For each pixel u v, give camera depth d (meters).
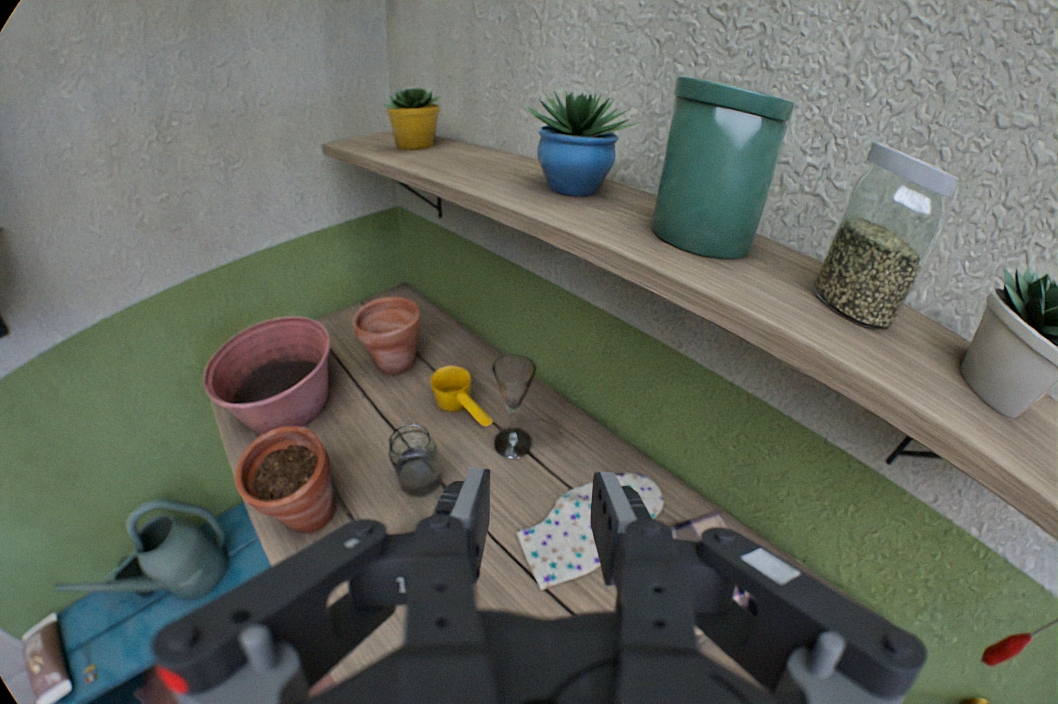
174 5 0.349
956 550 0.304
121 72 0.345
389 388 0.705
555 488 0.571
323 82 0.616
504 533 0.510
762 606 0.068
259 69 0.518
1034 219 0.173
